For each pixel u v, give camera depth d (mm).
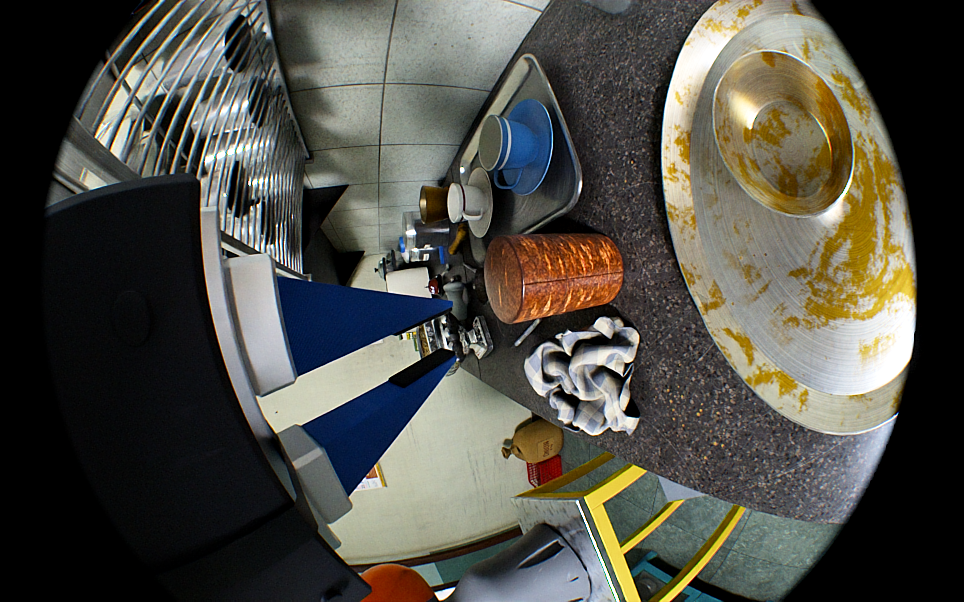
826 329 59
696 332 166
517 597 257
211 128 131
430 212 632
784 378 87
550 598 250
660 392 200
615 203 234
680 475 163
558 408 309
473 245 566
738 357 118
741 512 263
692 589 351
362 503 1419
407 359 1670
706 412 151
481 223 526
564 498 381
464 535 1619
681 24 100
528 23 264
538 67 261
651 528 515
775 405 82
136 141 98
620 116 201
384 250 1599
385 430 78
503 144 285
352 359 1553
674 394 185
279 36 186
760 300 111
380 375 1601
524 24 266
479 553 1630
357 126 459
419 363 103
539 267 203
